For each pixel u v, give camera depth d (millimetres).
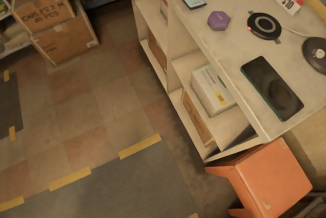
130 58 1467
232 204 1067
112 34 1564
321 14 494
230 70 421
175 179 1121
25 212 1024
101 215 1039
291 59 436
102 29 1587
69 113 1288
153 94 1346
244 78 413
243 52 441
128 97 1336
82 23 1255
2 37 1436
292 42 457
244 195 750
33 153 1176
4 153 1169
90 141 1213
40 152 1180
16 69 1437
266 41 456
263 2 515
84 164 1156
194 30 468
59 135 1226
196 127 1115
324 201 735
